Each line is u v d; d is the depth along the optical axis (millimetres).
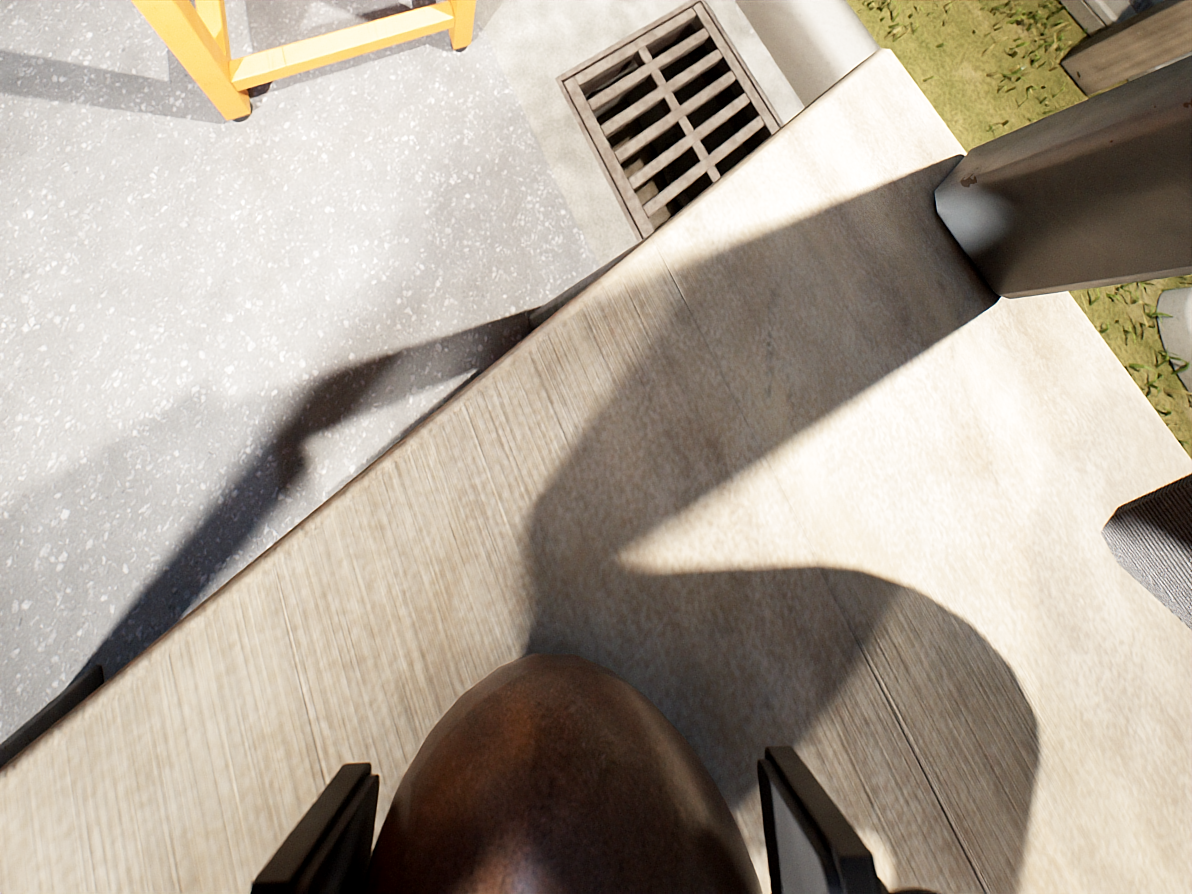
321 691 120
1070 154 170
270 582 125
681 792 96
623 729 99
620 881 83
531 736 95
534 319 877
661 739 102
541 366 158
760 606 147
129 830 106
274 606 124
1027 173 181
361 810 94
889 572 158
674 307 175
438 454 143
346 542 131
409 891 83
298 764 115
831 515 161
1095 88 1310
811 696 141
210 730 114
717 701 136
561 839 84
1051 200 177
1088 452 190
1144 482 190
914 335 192
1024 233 188
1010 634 159
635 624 138
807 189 207
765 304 183
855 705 143
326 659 122
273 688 118
